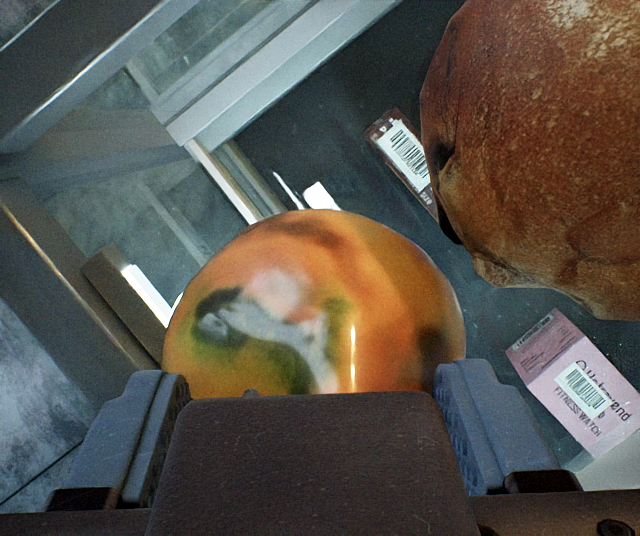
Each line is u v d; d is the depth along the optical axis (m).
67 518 0.104
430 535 0.068
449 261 0.666
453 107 0.169
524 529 0.099
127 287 0.234
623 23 0.144
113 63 0.226
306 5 1.116
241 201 0.446
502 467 0.122
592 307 0.177
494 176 0.162
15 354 1.227
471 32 0.166
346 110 0.647
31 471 1.261
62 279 0.225
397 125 0.514
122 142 0.347
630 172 0.146
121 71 1.143
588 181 0.150
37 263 0.224
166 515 0.071
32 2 1.132
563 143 0.150
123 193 1.175
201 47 1.132
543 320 0.664
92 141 0.311
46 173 0.269
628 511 0.102
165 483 0.076
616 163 0.146
